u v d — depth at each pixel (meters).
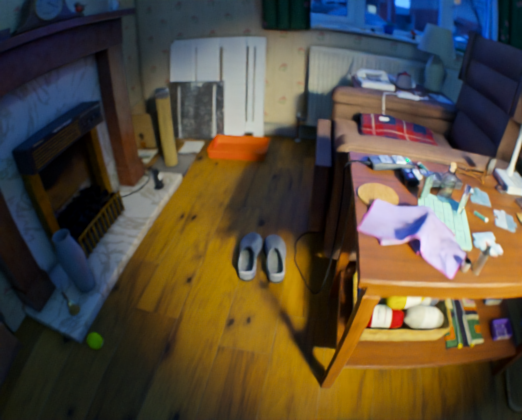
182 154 2.198
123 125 1.593
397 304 0.807
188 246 1.445
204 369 0.942
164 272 1.309
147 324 1.082
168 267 1.334
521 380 0.693
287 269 1.330
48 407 0.697
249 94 2.211
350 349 0.689
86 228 1.268
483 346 0.741
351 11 1.890
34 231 1.088
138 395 0.830
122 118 1.570
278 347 1.020
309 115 2.189
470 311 0.868
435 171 0.795
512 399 0.640
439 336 0.787
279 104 2.307
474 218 0.618
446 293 0.523
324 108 2.138
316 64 1.953
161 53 2.198
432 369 0.872
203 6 1.924
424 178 0.646
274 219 1.607
